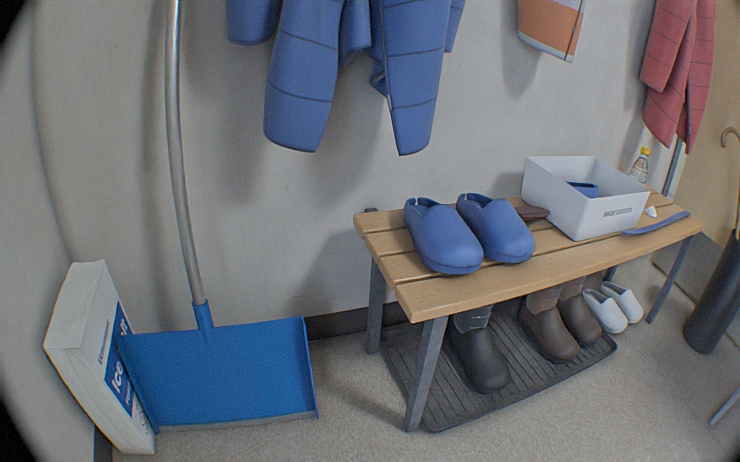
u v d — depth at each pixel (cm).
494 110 97.4
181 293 90.8
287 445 82.1
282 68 58.8
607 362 109.8
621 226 92.8
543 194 95.6
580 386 101.8
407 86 66.3
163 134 70.9
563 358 106.6
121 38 56.8
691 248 138.3
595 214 84.3
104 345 61.1
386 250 78.8
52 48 49.2
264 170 84.0
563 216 89.6
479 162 104.0
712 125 118.3
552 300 112.7
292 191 89.1
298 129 65.4
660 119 106.2
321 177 90.0
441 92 89.7
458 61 86.9
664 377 100.8
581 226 84.7
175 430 78.1
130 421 62.5
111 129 65.1
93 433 60.1
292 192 89.2
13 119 43.8
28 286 49.1
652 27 93.2
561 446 83.5
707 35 90.3
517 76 94.4
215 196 82.5
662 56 92.8
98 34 53.7
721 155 116.2
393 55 64.9
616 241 89.1
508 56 90.5
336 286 107.7
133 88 63.3
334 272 105.0
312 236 97.0
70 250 72.2
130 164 70.7
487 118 97.9
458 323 109.7
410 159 96.1
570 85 101.9
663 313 130.8
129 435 63.3
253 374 83.1
